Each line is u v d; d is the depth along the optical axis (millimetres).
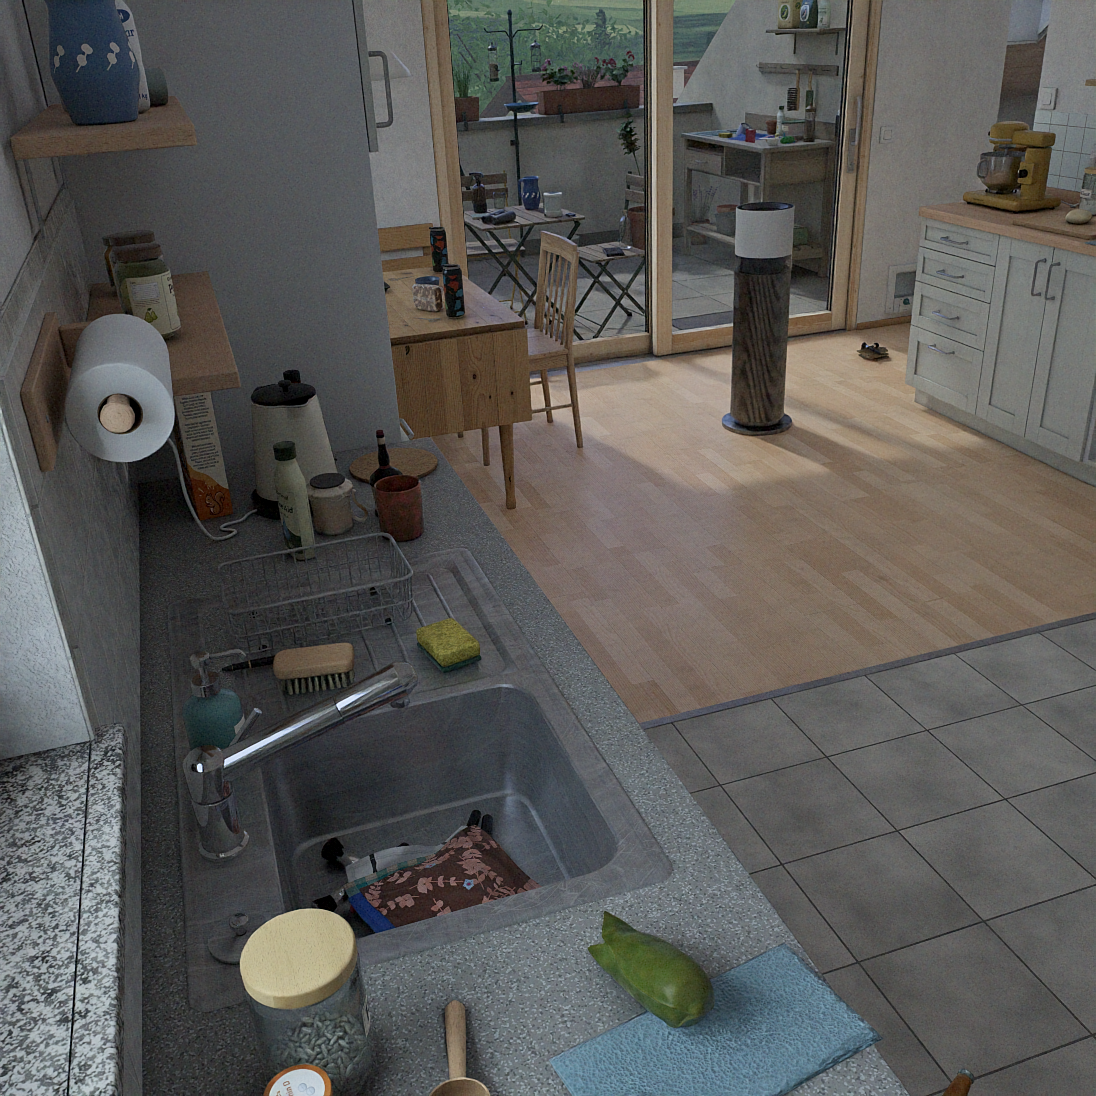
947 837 2483
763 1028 967
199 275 2042
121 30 1364
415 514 1899
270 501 2025
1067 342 4087
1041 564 3633
